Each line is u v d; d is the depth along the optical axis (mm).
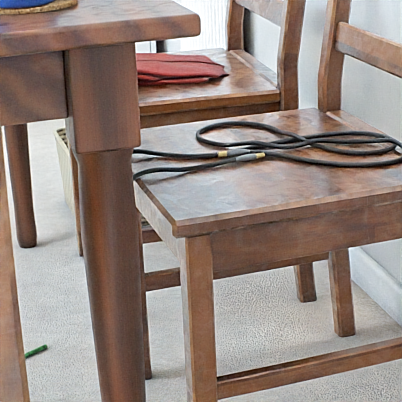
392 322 1922
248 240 1299
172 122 1841
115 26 938
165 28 952
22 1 1001
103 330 1127
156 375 1771
